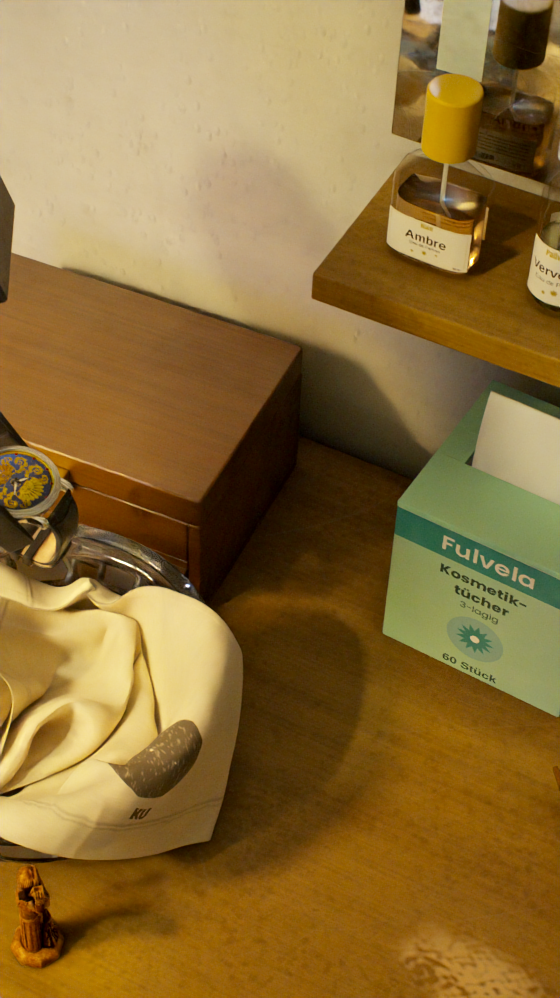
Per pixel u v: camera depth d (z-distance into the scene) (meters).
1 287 0.798
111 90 1.135
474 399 1.165
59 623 1.061
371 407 1.213
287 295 1.181
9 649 1.057
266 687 1.103
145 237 1.206
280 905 1.006
